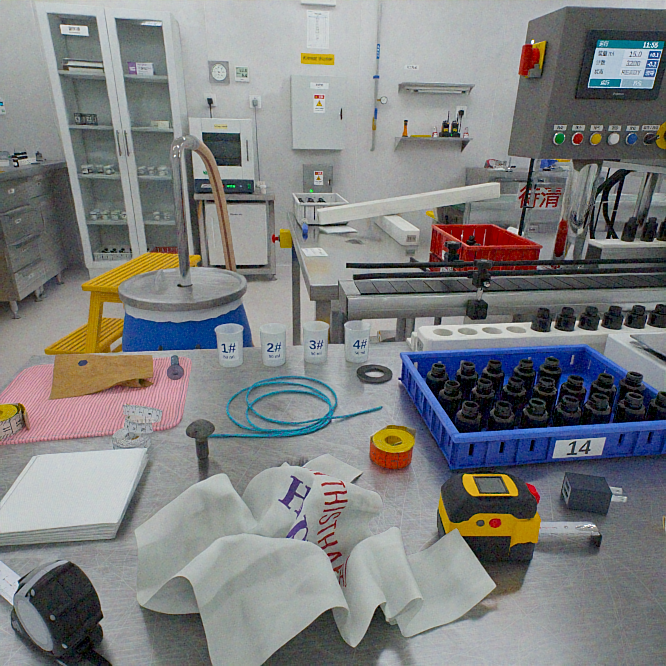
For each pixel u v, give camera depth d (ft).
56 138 12.490
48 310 10.626
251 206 12.048
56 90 10.988
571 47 3.581
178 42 11.734
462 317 10.814
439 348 2.554
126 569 1.397
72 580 1.139
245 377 2.455
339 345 2.841
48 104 12.196
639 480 1.805
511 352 2.464
